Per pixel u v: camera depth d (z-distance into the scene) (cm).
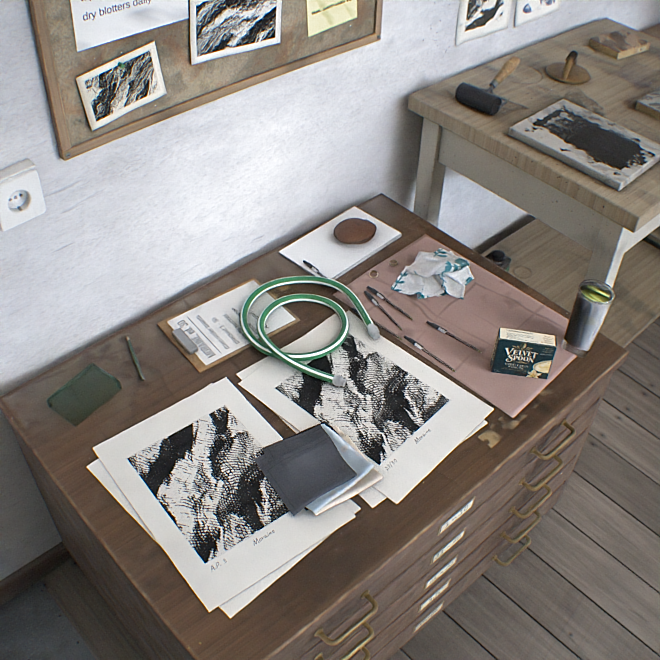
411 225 180.5
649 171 157.4
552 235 246.1
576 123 166.3
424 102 174.4
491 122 168.7
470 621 176.6
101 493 126.5
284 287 163.9
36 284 136.4
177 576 116.4
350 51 158.9
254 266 168.6
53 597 177.1
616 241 155.2
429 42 174.6
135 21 119.0
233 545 120.2
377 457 133.2
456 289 164.5
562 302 223.4
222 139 148.6
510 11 189.1
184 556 118.5
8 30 106.4
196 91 135.9
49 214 130.2
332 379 143.5
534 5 194.0
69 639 169.7
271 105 152.4
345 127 171.5
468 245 241.7
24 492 163.2
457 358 150.6
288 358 145.5
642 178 155.3
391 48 167.0
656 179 155.4
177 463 131.0
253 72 142.5
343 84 163.2
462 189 220.8
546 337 142.6
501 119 169.9
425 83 182.2
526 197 169.9
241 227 166.4
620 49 197.2
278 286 164.1
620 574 185.4
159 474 129.3
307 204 177.3
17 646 167.5
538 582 184.0
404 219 182.1
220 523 123.0
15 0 104.4
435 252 172.3
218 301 159.8
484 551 164.8
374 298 160.7
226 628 110.6
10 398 140.3
